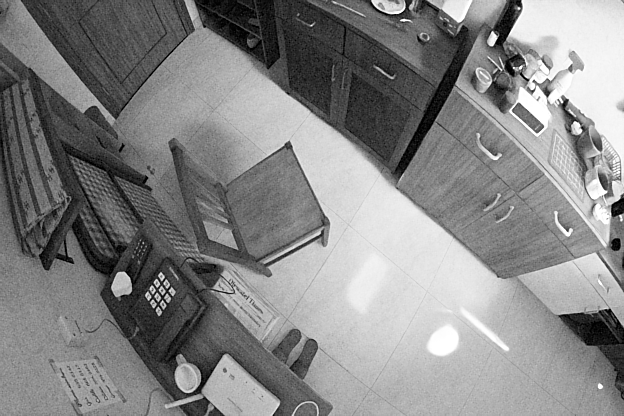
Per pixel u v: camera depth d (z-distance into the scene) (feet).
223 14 5.963
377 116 4.659
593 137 2.576
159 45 6.295
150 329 1.928
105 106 5.620
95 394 1.162
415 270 5.210
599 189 2.348
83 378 1.164
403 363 4.694
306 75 5.180
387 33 3.448
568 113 2.913
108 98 5.626
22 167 1.463
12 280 1.030
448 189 4.323
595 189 2.411
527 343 4.696
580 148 2.675
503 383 4.472
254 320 4.310
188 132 6.019
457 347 4.755
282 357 4.512
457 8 3.108
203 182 5.666
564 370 4.413
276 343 4.790
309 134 6.014
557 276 3.846
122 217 3.474
